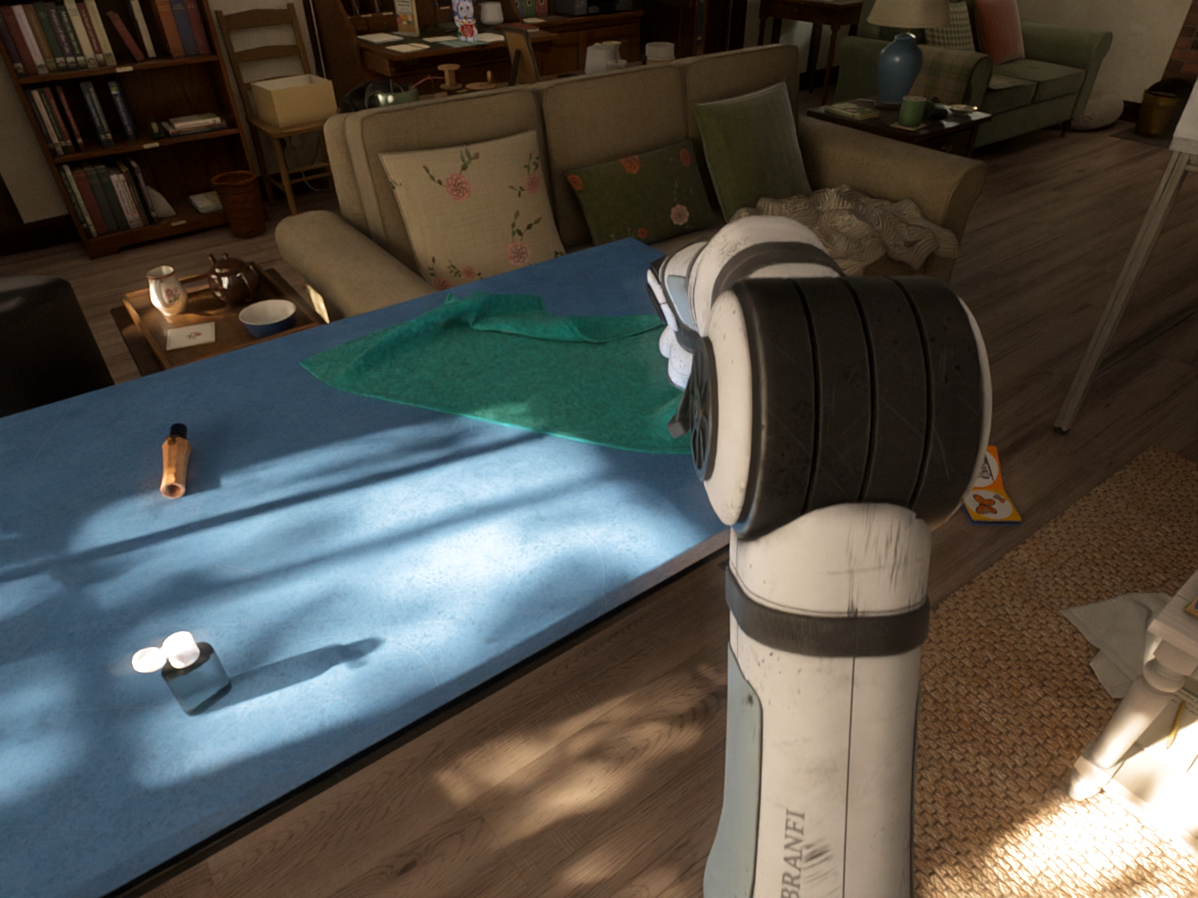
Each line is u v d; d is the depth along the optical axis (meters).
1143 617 1.683
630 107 2.311
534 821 1.374
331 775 0.675
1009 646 1.661
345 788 1.427
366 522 0.862
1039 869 1.287
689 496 0.893
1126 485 2.098
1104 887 1.261
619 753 1.480
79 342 1.794
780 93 2.558
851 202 2.579
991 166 4.467
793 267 0.338
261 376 1.120
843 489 0.262
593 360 1.140
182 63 3.310
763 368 0.252
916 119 2.760
